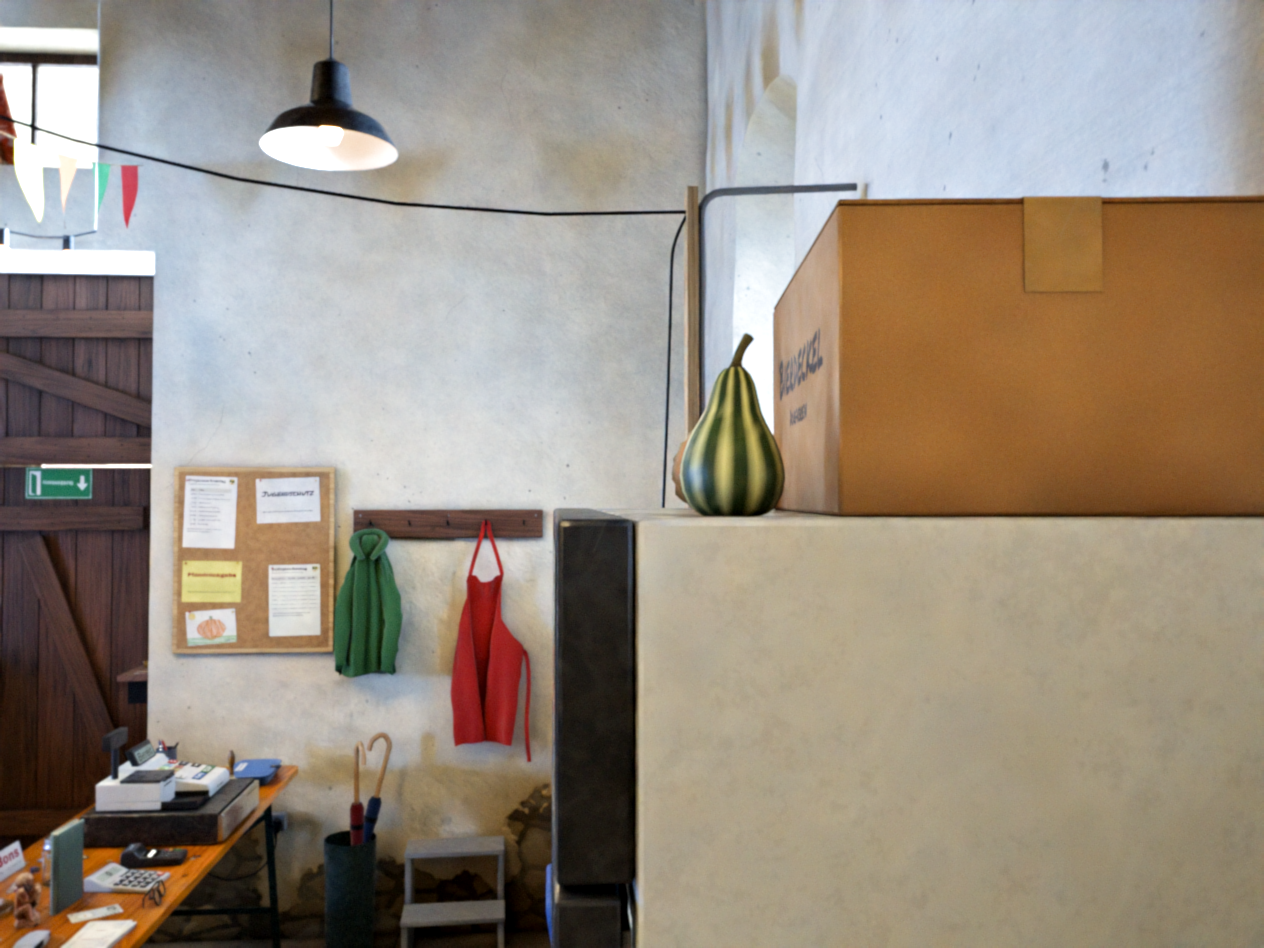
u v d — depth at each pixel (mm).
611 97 4617
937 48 1848
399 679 4468
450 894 4459
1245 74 1021
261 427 4454
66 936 2588
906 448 654
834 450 669
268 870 4026
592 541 590
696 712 588
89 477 4921
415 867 4451
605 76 4619
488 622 4463
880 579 598
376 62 4551
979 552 603
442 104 4563
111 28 4471
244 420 4450
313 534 4430
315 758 4432
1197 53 1097
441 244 4538
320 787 4430
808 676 593
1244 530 615
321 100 2946
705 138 4647
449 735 4479
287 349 4472
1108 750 605
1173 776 608
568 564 589
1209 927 607
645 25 4648
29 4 4457
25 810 4837
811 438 771
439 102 4562
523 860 4487
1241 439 648
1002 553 604
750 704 590
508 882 4479
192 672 4402
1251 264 651
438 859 4460
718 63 4350
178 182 4465
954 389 654
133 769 3413
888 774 595
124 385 4947
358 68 4545
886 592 598
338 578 4460
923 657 598
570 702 586
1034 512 650
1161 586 610
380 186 4534
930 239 657
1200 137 1091
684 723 587
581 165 4596
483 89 4575
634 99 4627
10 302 4918
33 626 4885
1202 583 612
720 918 585
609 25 4632
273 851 4027
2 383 4905
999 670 602
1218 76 1063
